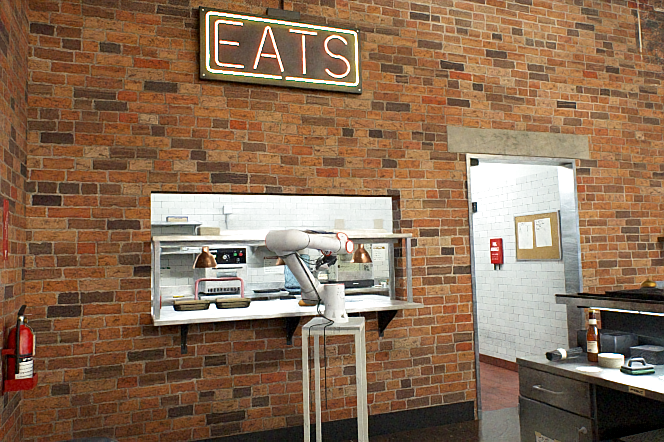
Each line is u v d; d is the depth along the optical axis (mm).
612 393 2203
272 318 3632
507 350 5919
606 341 2523
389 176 4037
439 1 4323
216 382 3468
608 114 4895
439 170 4200
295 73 3776
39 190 3188
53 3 3294
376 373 3875
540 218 5426
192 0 3604
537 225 5465
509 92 4507
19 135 2965
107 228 3306
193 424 3398
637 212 4931
